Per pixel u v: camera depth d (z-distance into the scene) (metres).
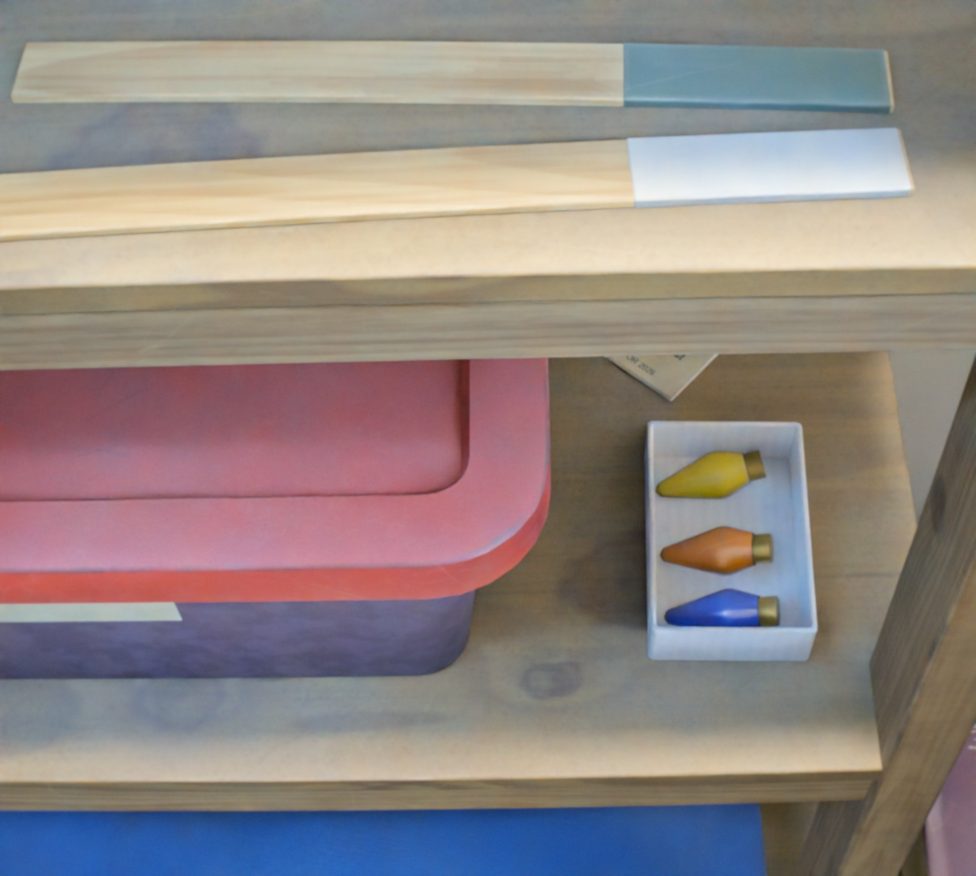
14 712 0.920
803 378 1.020
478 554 0.738
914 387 1.292
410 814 1.159
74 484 0.770
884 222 0.553
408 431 0.779
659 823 1.183
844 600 0.939
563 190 0.560
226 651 0.889
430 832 1.157
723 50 0.592
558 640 0.933
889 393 1.012
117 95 0.591
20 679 0.930
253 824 1.161
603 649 0.929
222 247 0.557
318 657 0.896
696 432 0.969
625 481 0.985
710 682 0.916
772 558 0.931
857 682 0.912
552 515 0.975
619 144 0.570
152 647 0.884
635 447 0.998
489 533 0.742
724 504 0.971
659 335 0.579
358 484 0.765
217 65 0.597
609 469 0.990
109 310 0.562
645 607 0.941
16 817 1.168
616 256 0.549
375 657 0.896
